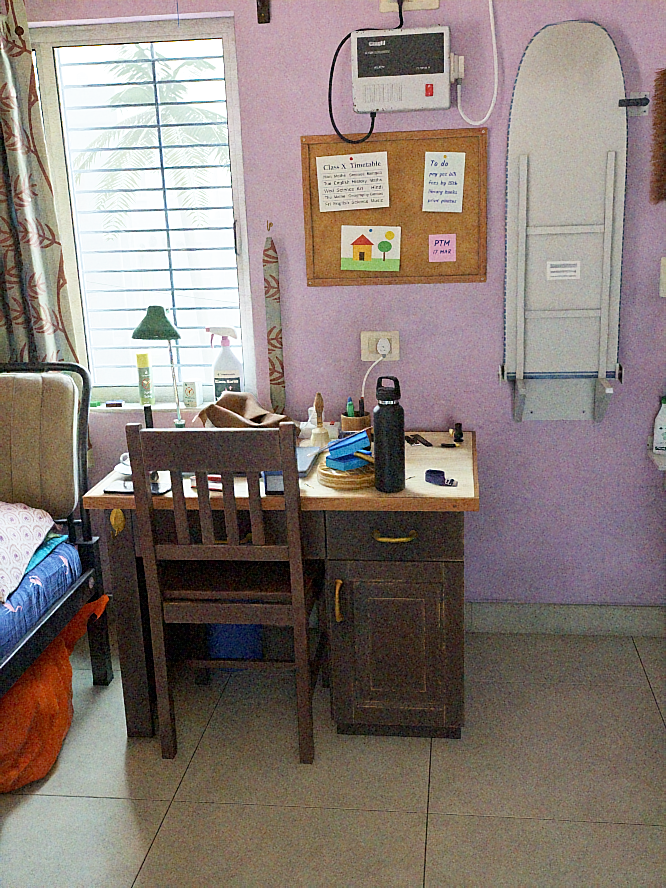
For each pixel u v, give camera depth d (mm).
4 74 2592
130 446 2161
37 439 2622
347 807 2195
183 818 2180
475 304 2751
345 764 2357
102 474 3043
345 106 2650
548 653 2864
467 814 2157
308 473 2417
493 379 2803
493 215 2678
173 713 2403
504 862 2003
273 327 2805
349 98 2643
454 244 2702
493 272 2720
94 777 2346
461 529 2240
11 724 2240
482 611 2994
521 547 2932
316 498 2228
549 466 2852
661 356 2725
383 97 2537
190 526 2326
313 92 2651
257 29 2625
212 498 2261
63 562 2513
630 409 2776
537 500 2885
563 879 1950
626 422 2788
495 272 2720
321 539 2292
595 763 2325
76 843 2113
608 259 2611
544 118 2546
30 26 2761
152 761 2401
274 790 2267
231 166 2821
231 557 2242
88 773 2363
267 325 2806
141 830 2146
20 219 2703
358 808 2190
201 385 2975
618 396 2771
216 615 2308
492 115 2609
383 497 2210
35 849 2100
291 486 2151
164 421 2968
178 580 2391
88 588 2629
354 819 2154
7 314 2876
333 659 2375
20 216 2700
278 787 2277
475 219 2677
